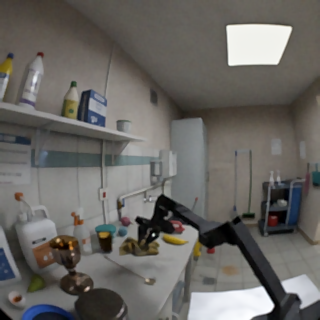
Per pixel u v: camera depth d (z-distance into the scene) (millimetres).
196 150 2095
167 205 524
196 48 1184
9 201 363
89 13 688
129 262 546
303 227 1515
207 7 702
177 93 2221
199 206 2006
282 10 521
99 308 194
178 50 1227
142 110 1514
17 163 428
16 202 395
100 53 918
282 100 2106
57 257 294
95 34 838
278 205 1986
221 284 1055
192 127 2143
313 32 555
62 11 523
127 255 604
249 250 234
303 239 1343
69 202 678
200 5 692
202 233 329
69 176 702
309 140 1636
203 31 954
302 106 1752
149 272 482
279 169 2256
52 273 338
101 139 960
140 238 506
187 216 431
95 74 896
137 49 1197
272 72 1368
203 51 1219
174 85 1959
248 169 2497
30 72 355
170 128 2297
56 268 379
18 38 339
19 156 440
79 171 772
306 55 871
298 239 1406
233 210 2478
